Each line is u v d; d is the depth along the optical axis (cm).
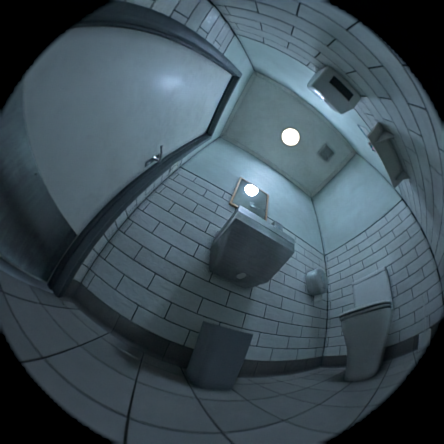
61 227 33.3
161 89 46.8
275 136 186.6
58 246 33.0
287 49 30.8
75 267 40.4
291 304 91.7
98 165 43.0
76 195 37.4
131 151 60.3
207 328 50.1
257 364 56.8
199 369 33.9
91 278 51.5
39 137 10.2
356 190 128.8
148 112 52.1
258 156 219.1
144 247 75.9
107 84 21.2
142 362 31.7
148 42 17.0
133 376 19.1
